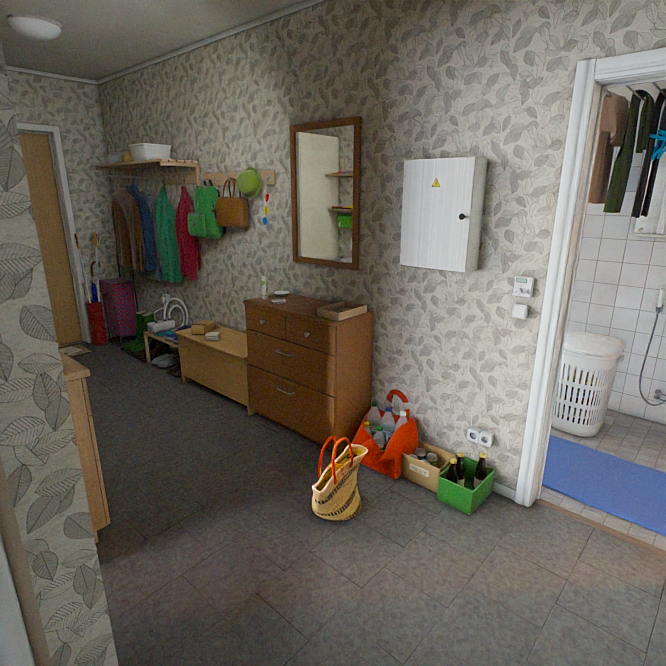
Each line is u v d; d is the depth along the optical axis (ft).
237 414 10.742
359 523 7.197
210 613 5.651
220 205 10.776
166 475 8.410
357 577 6.188
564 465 8.712
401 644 5.267
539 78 6.120
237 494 7.884
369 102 7.957
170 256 13.108
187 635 5.369
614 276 10.351
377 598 5.864
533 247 6.650
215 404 11.242
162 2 8.461
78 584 2.611
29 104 13.238
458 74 6.826
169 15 9.079
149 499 7.744
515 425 7.451
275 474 8.446
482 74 6.597
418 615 5.631
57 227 14.698
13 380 2.162
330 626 5.482
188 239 12.171
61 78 13.666
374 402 8.926
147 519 7.269
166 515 7.361
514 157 6.553
